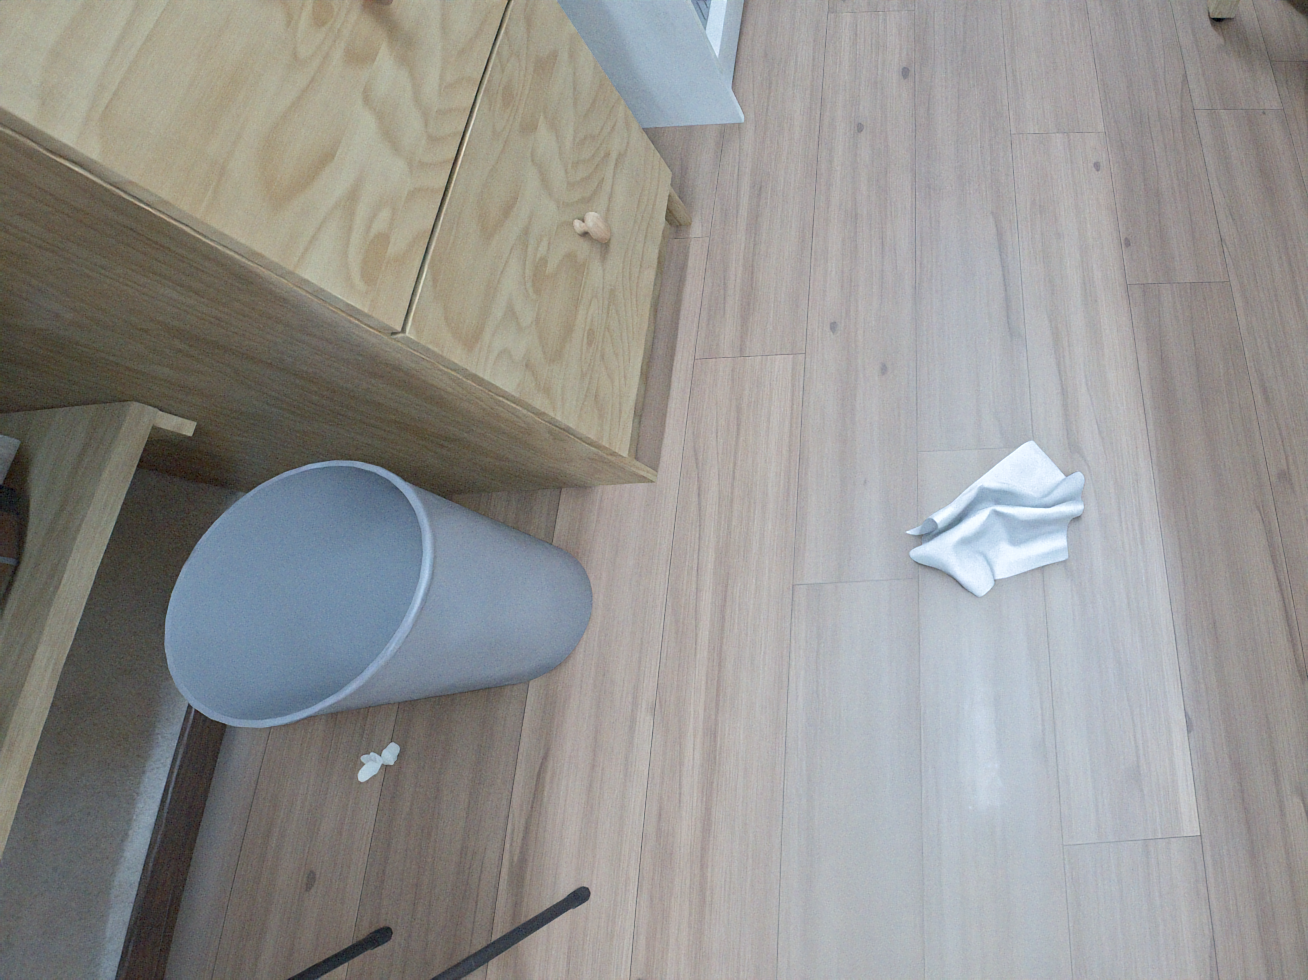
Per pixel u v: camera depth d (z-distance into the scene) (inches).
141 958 22.69
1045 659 27.92
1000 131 37.20
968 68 38.77
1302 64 39.63
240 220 12.47
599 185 25.35
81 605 16.82
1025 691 27.49
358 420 21.08
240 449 22.54
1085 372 32.31
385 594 24.72
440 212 17.70
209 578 19.16
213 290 13.78
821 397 31.56
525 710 26.77
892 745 26.70
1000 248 34.56
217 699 17.91
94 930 21.63
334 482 20.62
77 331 14.62
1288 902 25.23
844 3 40.44
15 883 19.66
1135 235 35.04
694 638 27.85
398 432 22.30
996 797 26.19
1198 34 40.23
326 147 14.29
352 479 20.71
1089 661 27.94
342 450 23.46
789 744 26.62
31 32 9.14
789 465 30.42
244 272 13.32
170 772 24.23
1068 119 37.61
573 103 23.73
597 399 24.84
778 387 31.68
